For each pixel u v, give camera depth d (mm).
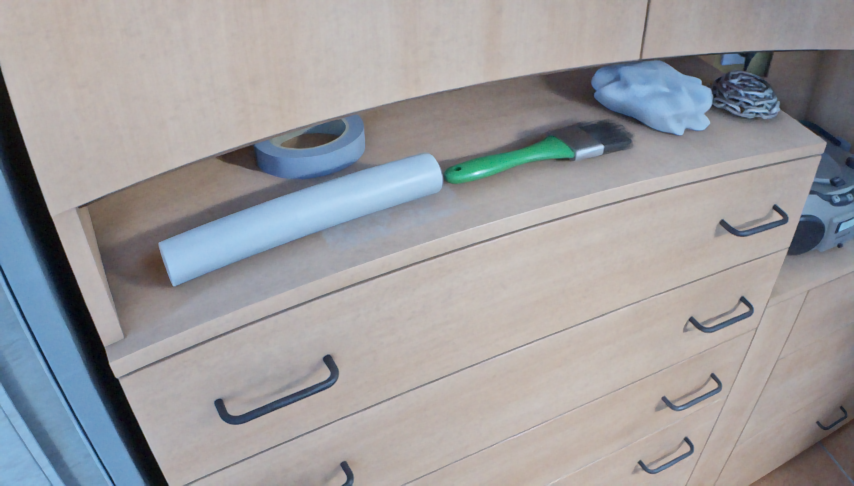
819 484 1748
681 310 891
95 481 671
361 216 620
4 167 393
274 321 590
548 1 462
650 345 918
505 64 495
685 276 836
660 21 516
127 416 764
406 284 632
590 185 661
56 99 355
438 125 725
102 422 585
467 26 454
